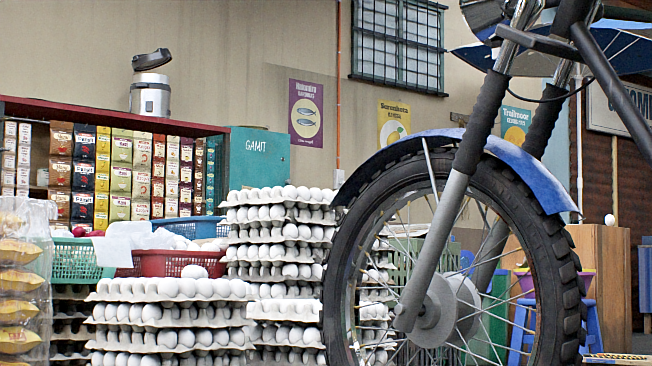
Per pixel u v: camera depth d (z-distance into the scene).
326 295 1.980
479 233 7.947
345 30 7.113
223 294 2.394
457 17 7.943
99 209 5.374
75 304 2.982
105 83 5.802
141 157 5.543
